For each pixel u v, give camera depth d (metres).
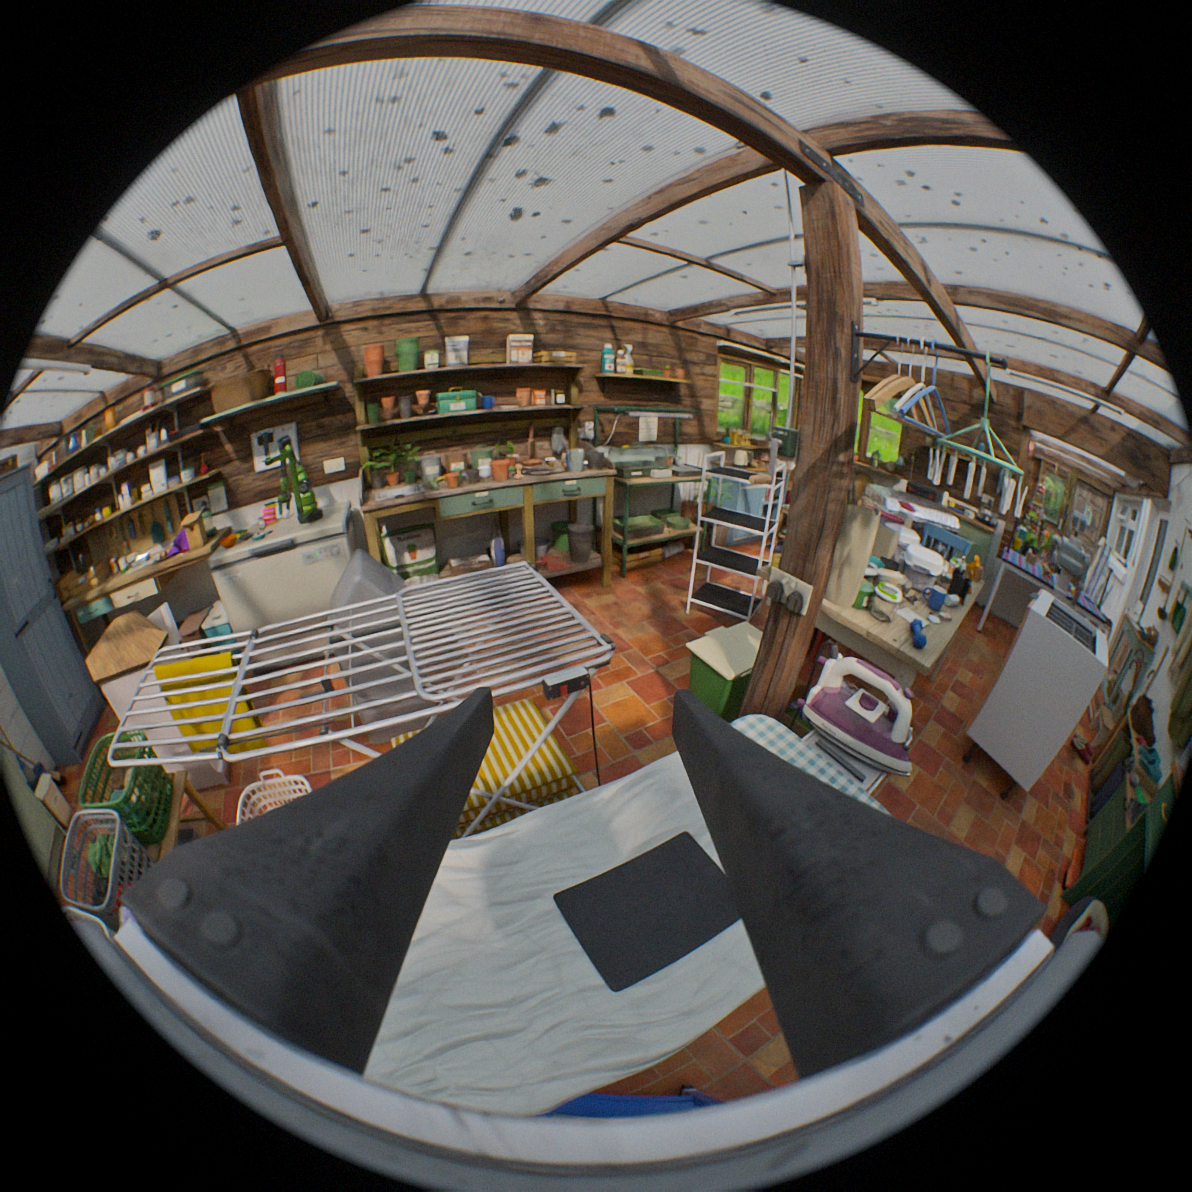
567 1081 0.171
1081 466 2.196
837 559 1.035
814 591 1.034
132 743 0.419
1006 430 2.194
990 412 2.302
